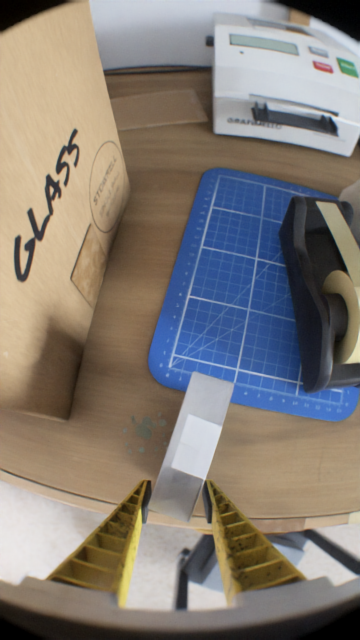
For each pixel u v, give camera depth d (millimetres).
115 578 59
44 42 88
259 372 221
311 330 196
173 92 381
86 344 240
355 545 799
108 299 253
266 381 219
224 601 771
